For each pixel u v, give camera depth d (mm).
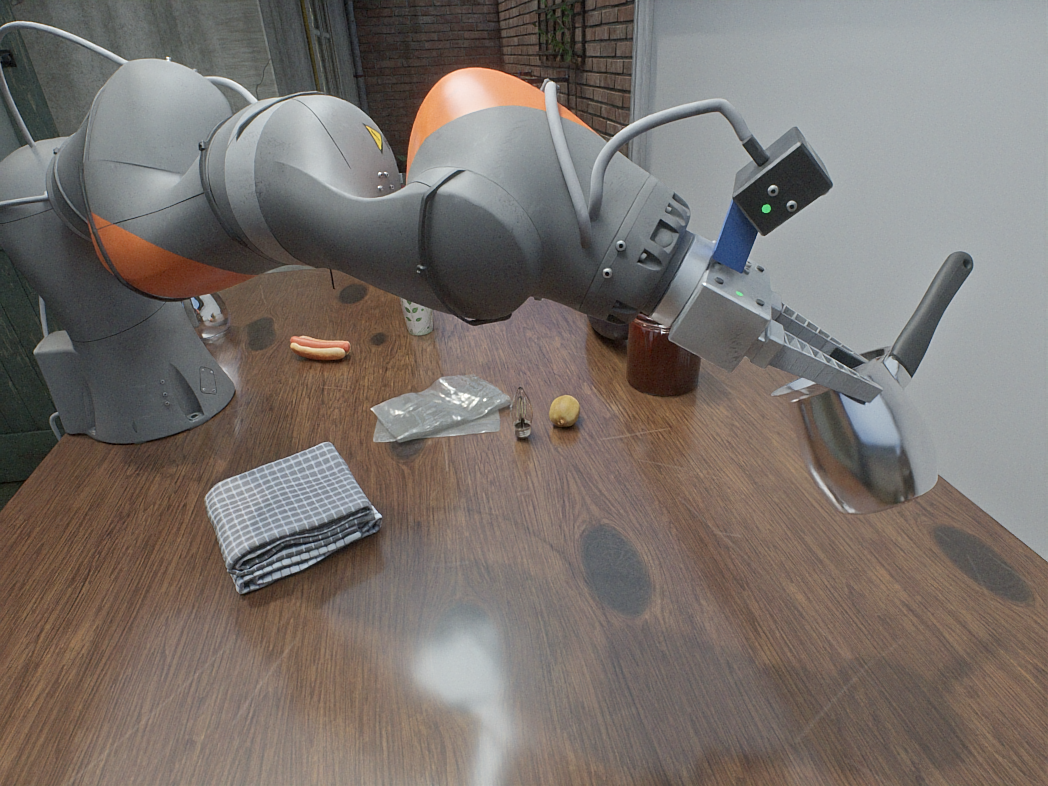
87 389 939
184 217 484
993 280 696
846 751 502
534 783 490
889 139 820
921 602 633
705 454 875
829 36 904
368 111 5659
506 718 539
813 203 1001
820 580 665
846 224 930
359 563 709
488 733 527
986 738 505
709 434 919
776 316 417
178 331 956
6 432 2218
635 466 856
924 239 787
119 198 517
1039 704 529
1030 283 652
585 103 3403
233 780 496
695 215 1434
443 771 500
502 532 748
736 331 371
